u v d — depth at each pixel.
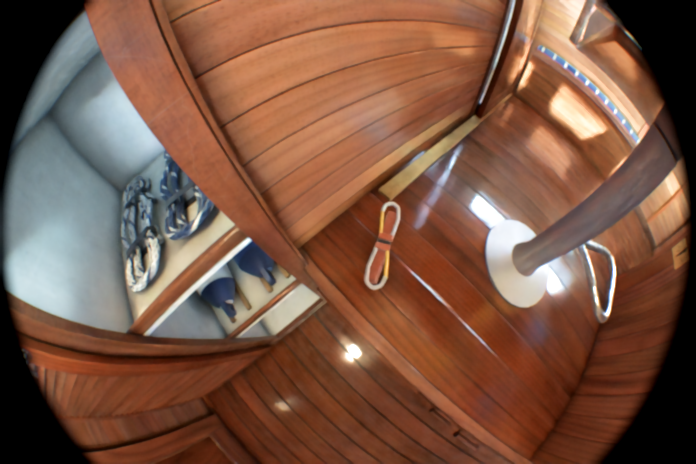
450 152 0.632
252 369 0.847
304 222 0.438
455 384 0.337
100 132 0.223
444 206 0.537
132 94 0.062
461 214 0.524
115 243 0.275
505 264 0.434
